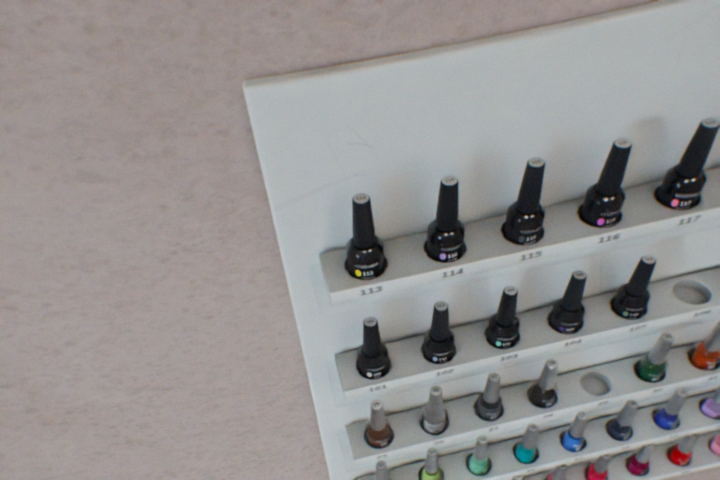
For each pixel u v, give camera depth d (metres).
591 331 0.631
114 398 0.616
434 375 0.613
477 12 0.418
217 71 0.403
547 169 0.518
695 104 0.509
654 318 0.638
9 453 0.639
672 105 0.503
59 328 0.531
